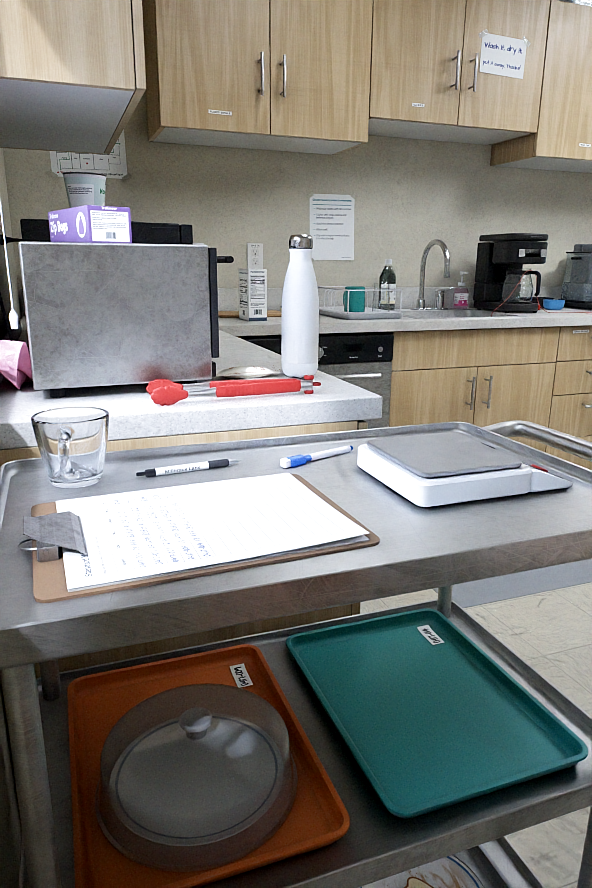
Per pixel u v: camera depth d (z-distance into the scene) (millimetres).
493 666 949
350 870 637
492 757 794
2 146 1777
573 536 624
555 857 1263
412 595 2256
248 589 513
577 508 726
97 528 644
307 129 2411
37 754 508
